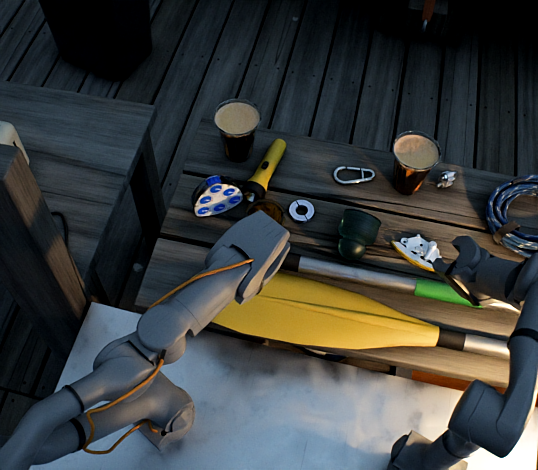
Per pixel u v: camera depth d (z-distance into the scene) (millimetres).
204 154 1400
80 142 1461
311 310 1184
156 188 1734
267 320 1165
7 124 1296
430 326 1171
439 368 1163
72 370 1214
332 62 2480
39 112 1506
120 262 2008
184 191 1349
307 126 2311
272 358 1239
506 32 2610
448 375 1176
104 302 1492
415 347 1183
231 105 1333
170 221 1310
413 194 1359
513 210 1346
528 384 706
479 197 1360
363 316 1174
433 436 1167
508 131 2328
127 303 1936
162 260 1263
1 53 2477
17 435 765
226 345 1250
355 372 1228
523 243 1260
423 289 1211
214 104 2353
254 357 1239
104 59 2298
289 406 1191
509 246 1277
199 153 1401
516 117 2377
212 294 953
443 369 1162
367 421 1180
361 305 1200
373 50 2522
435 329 1164
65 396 821
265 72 2443
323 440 1160
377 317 1173
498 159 2259
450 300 1211
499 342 1157
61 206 1370
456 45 2555
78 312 1258
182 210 1324
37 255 1064
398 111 2392
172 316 924
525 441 1163
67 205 1371
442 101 2393
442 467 931
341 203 1357
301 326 1161
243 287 974
